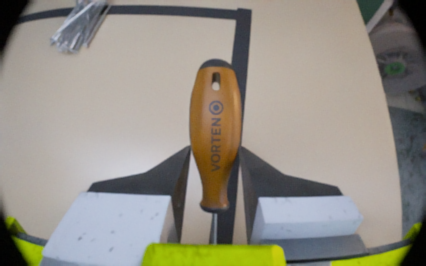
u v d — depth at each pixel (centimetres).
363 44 29.6
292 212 6.8
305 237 7.0
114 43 28.6
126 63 27.4
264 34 29.5
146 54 28.0
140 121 24.6
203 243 20.3
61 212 20.8
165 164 10.4
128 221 6.5
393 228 20.6
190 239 20.4
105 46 28.5
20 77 26.8
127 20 30.2
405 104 111.7
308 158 23.4
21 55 28.2
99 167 22.6
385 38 76.8
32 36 29.6
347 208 6.9
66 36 27.7
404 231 87.1
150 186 8.2
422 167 98.4
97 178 22.2
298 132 24.4
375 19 59.0
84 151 23.2
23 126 24.1
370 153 23.7
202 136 11.1
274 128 24.6
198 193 21.9
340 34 30.1
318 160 23.3
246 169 10.4
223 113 11.0
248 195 9.7
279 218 6.6
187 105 25.4
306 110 25.4
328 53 28.7
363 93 26.5
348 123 25.0
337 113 25.4
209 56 28.0
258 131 24.4
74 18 28.1
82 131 24.1
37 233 19.9
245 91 26.2
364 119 25.2
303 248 6.6
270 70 27.4
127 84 26.3
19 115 24.7
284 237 7.0
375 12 53.9
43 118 24.6
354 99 26.2
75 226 6.1
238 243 20.3
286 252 6.5
